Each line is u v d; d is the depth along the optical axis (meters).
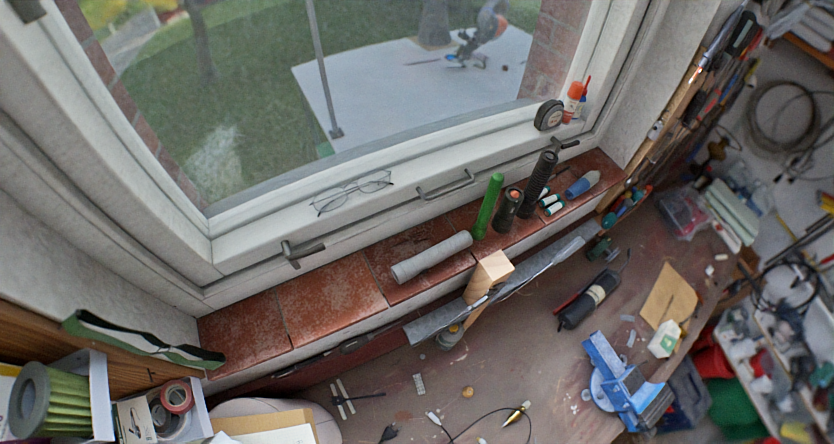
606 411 0.604
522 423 0.612
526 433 0.596
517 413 0.606
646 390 0.528
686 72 0.355
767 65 0.629
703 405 0.927
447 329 0.620
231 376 0.423
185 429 0.270
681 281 0.808
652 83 0.426
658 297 0.781
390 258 0.457
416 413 0.638
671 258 0.870
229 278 0.384
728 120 0.940
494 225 0.479
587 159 0.596
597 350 0.639
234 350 0.365
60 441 0.118
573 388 0.653
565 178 0.559
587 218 0.714
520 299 0.810
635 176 0.635
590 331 0.743
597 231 0.680
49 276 0.137
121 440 0.224
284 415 0.364
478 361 0.713
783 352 0.692
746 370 0.898
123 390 0.255
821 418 0.451
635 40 0.378
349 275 0.440
